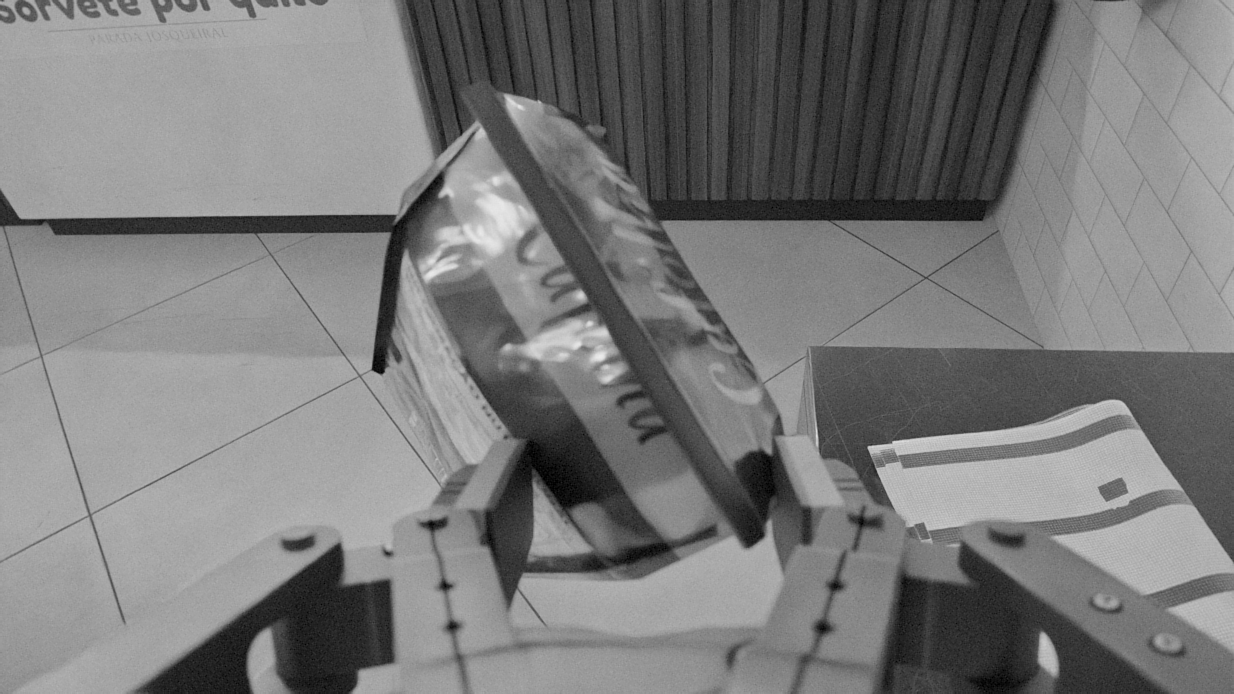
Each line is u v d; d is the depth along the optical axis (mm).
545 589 1454
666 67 1866
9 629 1465
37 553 1581
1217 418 472
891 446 474
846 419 493
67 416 1845
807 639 82
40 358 1996
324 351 1939
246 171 2100
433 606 91
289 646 117
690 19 1772
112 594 1505
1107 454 442
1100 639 88
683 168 2033
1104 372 504
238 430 1778
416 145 2000
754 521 138
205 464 1715
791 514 140
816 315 1905
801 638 82
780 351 1831
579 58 1858
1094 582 100
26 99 2006
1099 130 1523
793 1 1723
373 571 120
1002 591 105
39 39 1886
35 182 2188
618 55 1857
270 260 2213
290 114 1971
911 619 115
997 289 1924
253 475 1685
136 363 1957
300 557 114
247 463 1709
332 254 2211
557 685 86
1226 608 373
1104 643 88
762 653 76
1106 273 1492
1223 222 1136
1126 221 1418
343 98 1928
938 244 2058
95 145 2085
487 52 1881
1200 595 380
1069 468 447
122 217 2254
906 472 454
